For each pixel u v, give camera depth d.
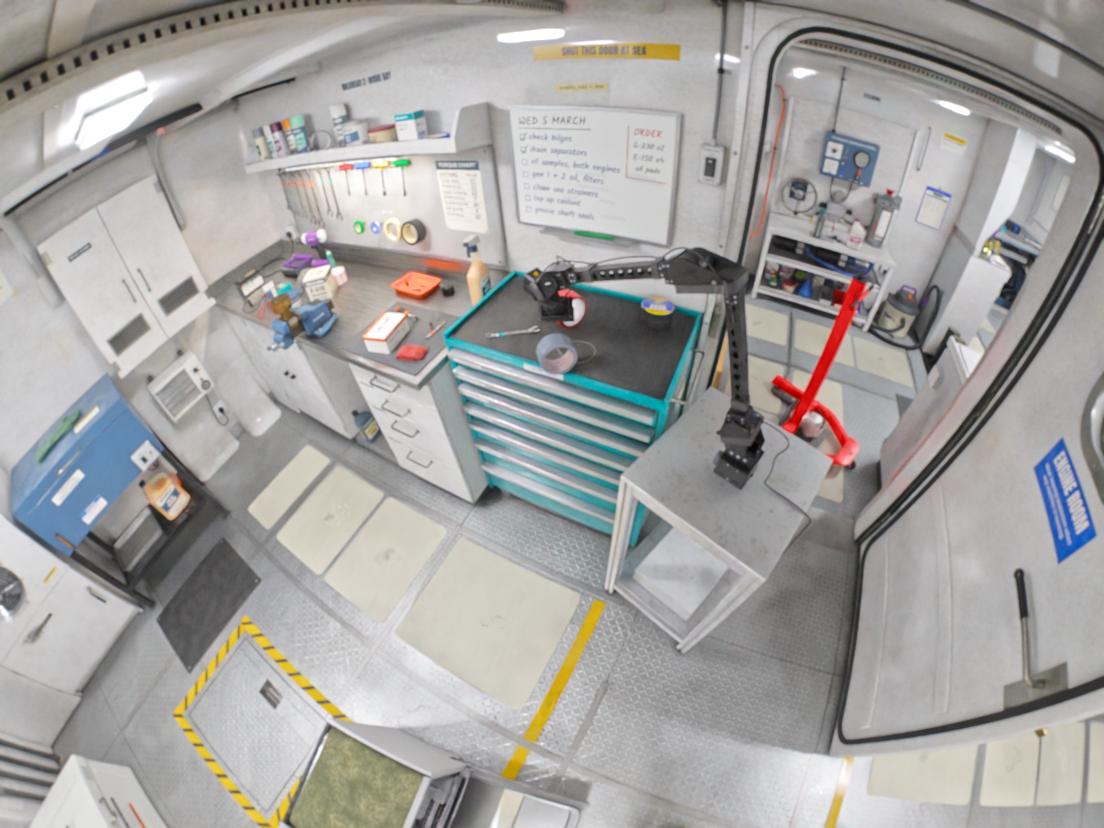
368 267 1.972
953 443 1.106
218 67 0.634
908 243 2.546
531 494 1.812
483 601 1.637
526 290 1.146
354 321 1.607
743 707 1.236
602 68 0.953
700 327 1.391
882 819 0.767
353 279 1.891
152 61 0.271
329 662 1.413
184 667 1.279
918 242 2.490
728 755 1.111
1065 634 0.369
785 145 2.592
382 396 1.606
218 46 0.458
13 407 0.962
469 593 1.664
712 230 1.144
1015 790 0.587
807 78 2.191
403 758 0.825
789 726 1.146
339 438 2.336
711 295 1.238
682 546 1.522
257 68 0.844
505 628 1.550
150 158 1.332
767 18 0.651
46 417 1.146
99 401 1.238
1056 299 0.643
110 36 0.181
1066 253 0.565
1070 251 0.549
